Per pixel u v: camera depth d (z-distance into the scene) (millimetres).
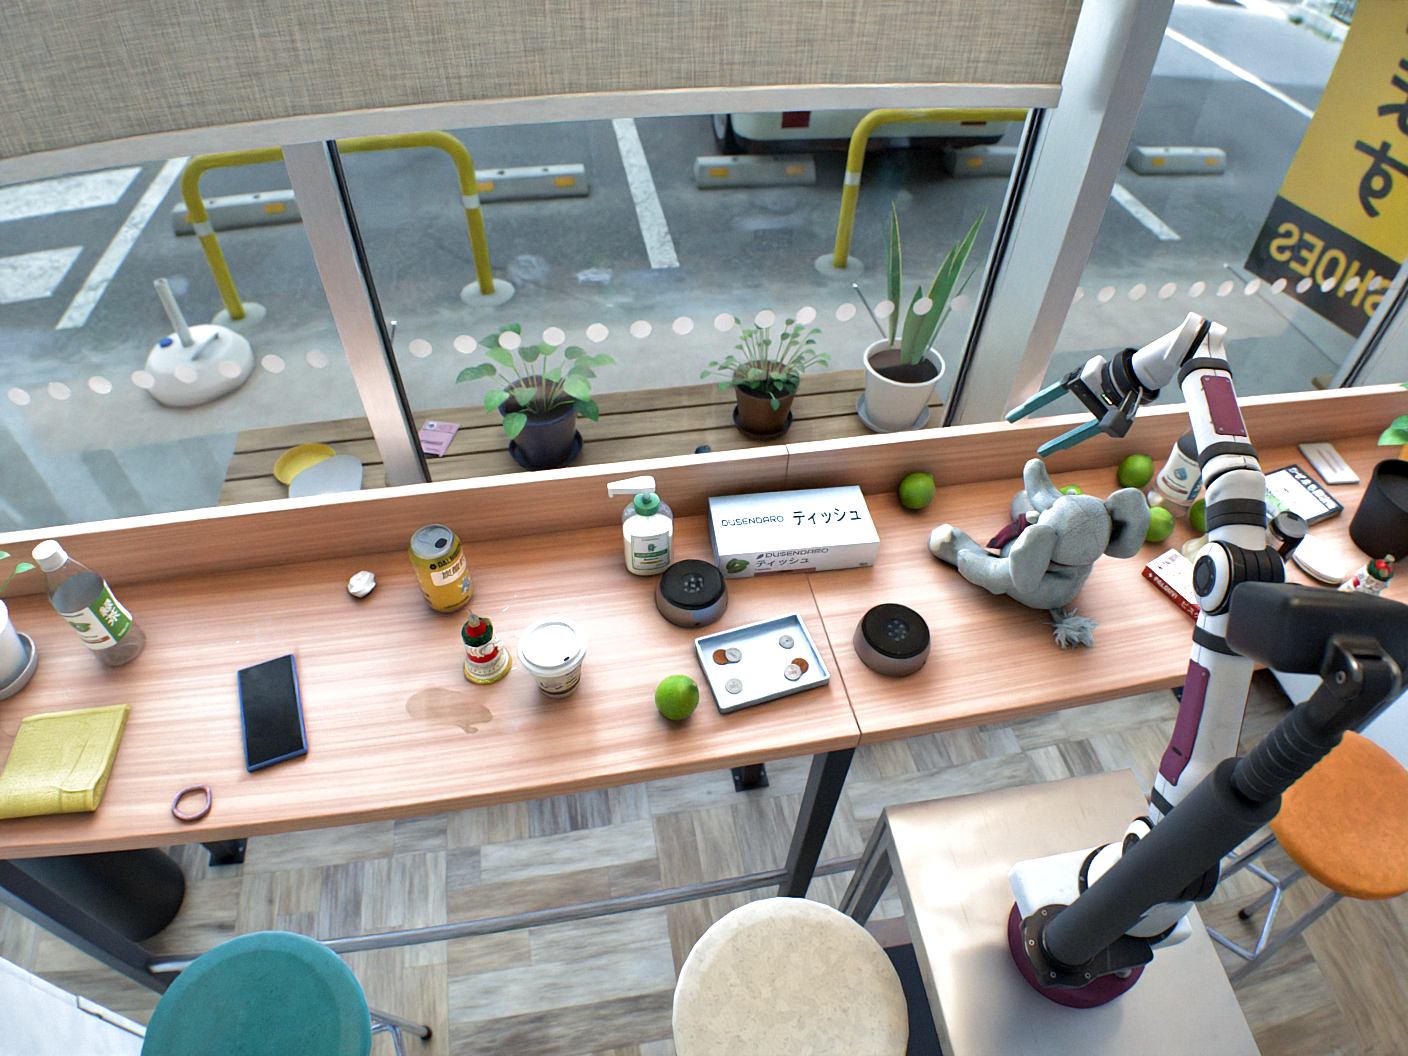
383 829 1792
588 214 3818
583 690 1037
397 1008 1537
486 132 4483
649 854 1779
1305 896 1715
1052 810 1143
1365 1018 1519
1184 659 1092
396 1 786
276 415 2760
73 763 919
